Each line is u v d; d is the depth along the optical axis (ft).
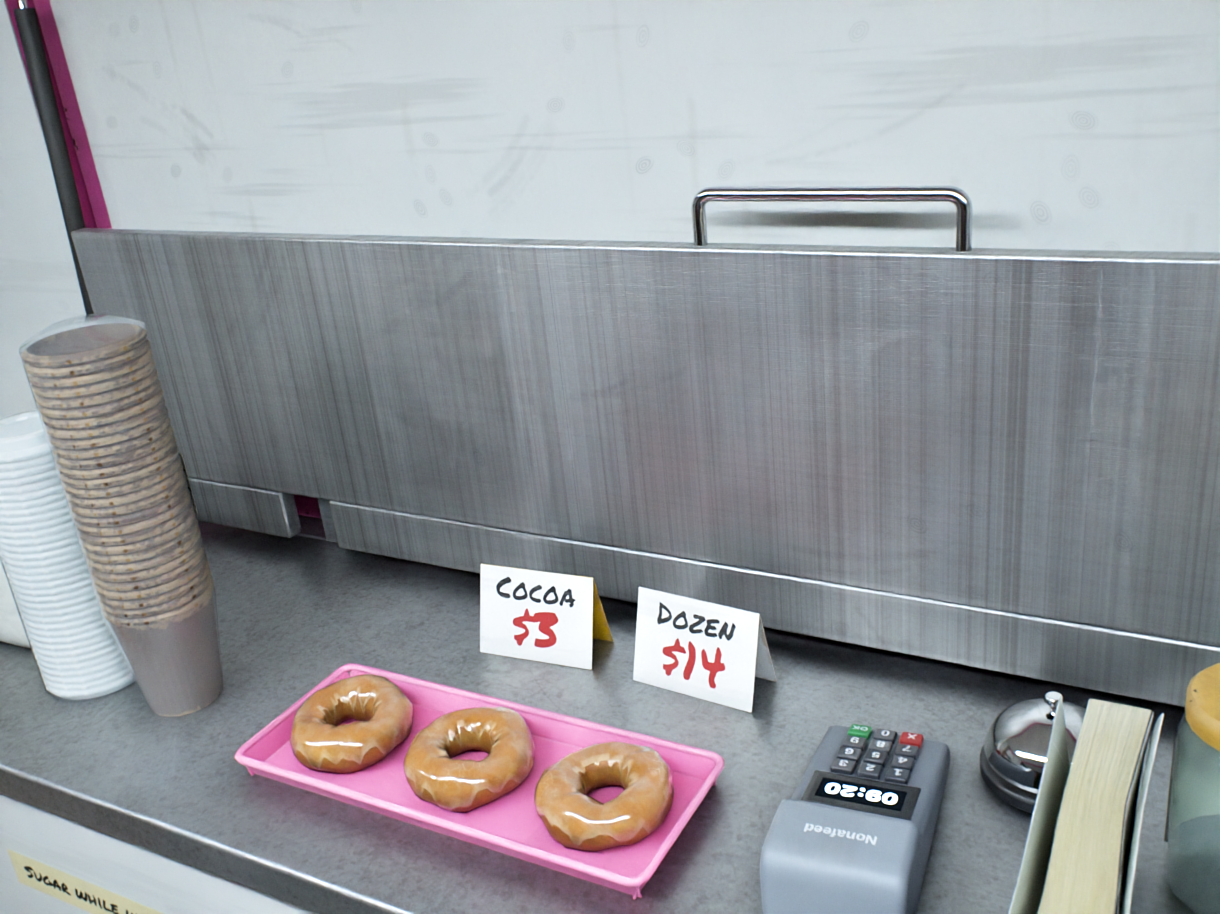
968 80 2.442
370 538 3.581
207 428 3.749
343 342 3.311
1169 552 2.416
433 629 3.260
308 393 3.461
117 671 3.110
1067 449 2.433
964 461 2.552
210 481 3.856
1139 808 1.855
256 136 3.443
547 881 2.322
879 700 2.754
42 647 3.050
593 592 2.996
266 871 2.464
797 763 2.575
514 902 2.279
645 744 2.609
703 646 2.810
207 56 3.413
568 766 2.475
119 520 2.732
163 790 2.718
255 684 3.094
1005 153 2.463
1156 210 2.368
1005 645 2.680
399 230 3.324
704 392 2.802
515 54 2.926
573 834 2.330
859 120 2.581
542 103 2.944
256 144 3.455
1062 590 2.561
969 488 2.571
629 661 3.012
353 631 3.295
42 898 3.131
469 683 2.994
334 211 3.412
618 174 2.919
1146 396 2.316
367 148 3.264
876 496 2.689
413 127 3.162
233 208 3.602
